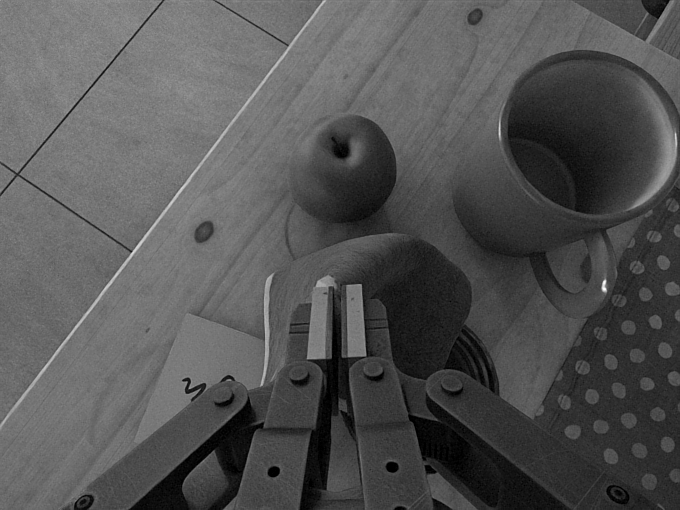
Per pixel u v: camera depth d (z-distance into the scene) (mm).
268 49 1148
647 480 276
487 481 114
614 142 259
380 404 112
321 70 325
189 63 1137
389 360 131
